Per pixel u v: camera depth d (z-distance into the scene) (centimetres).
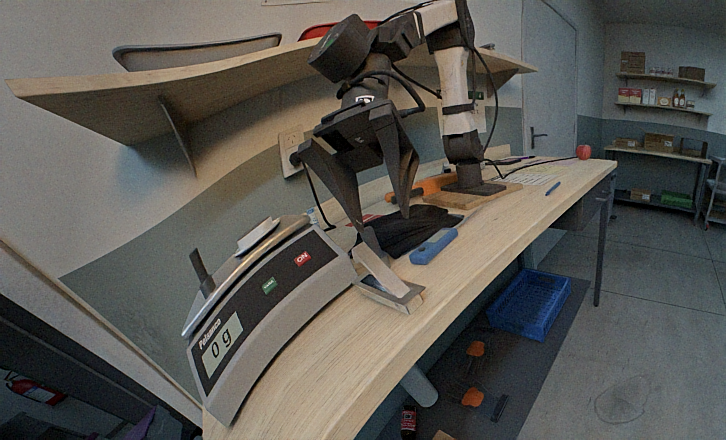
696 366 118.8
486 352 102.4
